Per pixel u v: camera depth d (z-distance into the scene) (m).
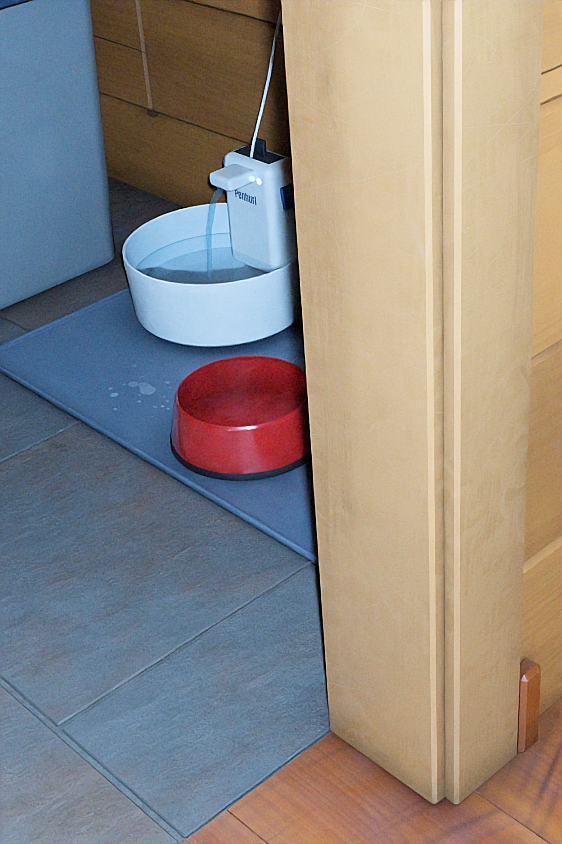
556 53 0.864
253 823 1.115
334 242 0.910
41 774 1.176
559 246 0.945
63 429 1.639
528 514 1.052
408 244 0.856
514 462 0.979
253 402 1.629
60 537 1.458
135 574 1.397
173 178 2.158
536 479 1.041
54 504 1.509
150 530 1.457
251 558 1.405
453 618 1.008
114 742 1.201
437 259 0.854
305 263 0.943
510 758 1.148
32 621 1.346
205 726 1.210
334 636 1.121
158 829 1.117
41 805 1.147
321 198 0.901
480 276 0.869
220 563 1.402
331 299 0.938
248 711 1.222
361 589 1.061
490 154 0.830
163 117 2.113
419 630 1.025
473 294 0.871
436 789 1.107
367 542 1.028
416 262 0.858
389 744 1.127
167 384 1.702
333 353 0.962
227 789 1.147
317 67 0.851
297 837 1.100
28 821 1.134
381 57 0.806
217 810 1.129
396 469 0.963
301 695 1.234
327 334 0.958
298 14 0.844
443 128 0.810
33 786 1.165
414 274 0.864
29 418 1.663
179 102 2.061
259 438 1.497
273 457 1.509
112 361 1.759
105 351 1.782
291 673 1.259
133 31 2.073
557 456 1.050
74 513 1.492
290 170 1.776
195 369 1.728
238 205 1.829
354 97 0.837
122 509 1.493
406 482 0.961
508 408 0.948
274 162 1.770
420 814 1.111
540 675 1.123
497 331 0.905
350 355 0.948
